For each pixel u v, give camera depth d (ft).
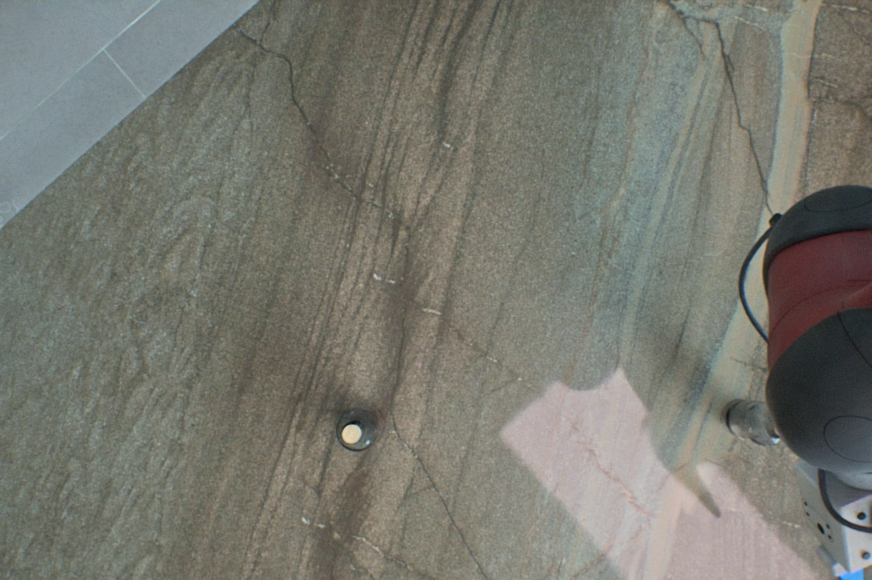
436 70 2.457
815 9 2.426
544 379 2.355
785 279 1.303
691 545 2.294
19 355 2.428
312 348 2.392
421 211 2.418
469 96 2.445
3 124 5.614
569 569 2.302
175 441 2.383
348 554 2.332
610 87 2.429
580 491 2.321
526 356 2.363
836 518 1.486
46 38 5.661
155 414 2.394
